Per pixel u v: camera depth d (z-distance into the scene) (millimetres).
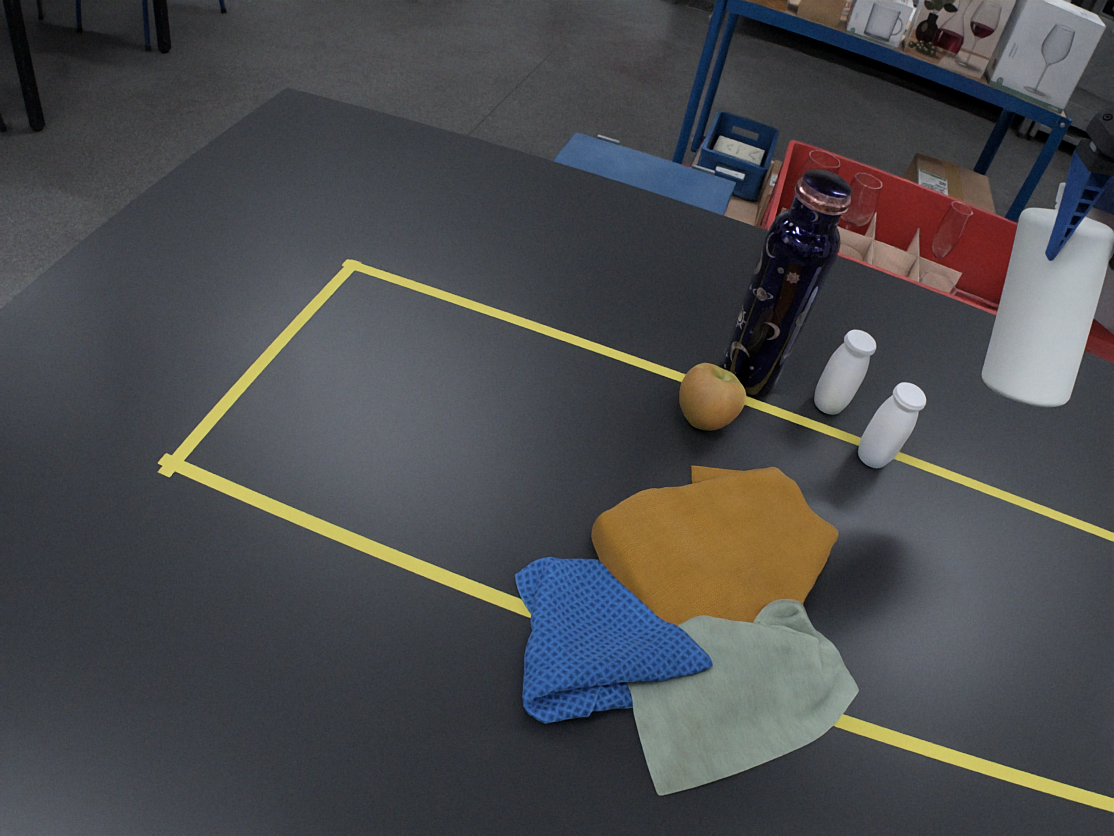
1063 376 717
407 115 2866
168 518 721
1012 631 787
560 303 1008
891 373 1027
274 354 877
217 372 847
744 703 682
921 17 1749
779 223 815
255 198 1059
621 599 739
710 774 644
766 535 806
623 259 1090
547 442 857
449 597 720
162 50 2964
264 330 899
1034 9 1639
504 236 1082
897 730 697
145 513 719
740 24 4077
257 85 2881
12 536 675
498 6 3709
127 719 593
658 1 4105
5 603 632
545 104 3075
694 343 999
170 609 663
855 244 1671
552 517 796
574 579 746
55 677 601
